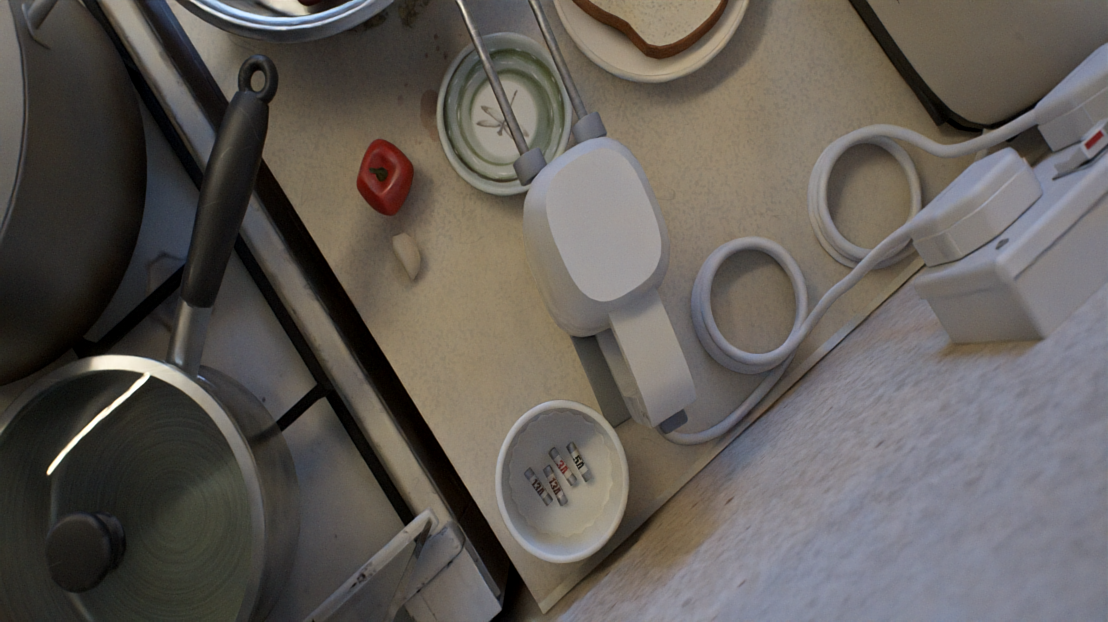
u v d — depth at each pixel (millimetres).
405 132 653
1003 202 396
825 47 657
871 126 627
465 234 651
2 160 480
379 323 649
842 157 655
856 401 498
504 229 652
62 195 535
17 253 510
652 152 654
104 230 593
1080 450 277
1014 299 373
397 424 686
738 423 648
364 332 791
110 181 589
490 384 648
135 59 692
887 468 383
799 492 444
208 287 548
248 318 687
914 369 467
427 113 654
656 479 647
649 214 468
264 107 542
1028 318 372
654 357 482
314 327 673
